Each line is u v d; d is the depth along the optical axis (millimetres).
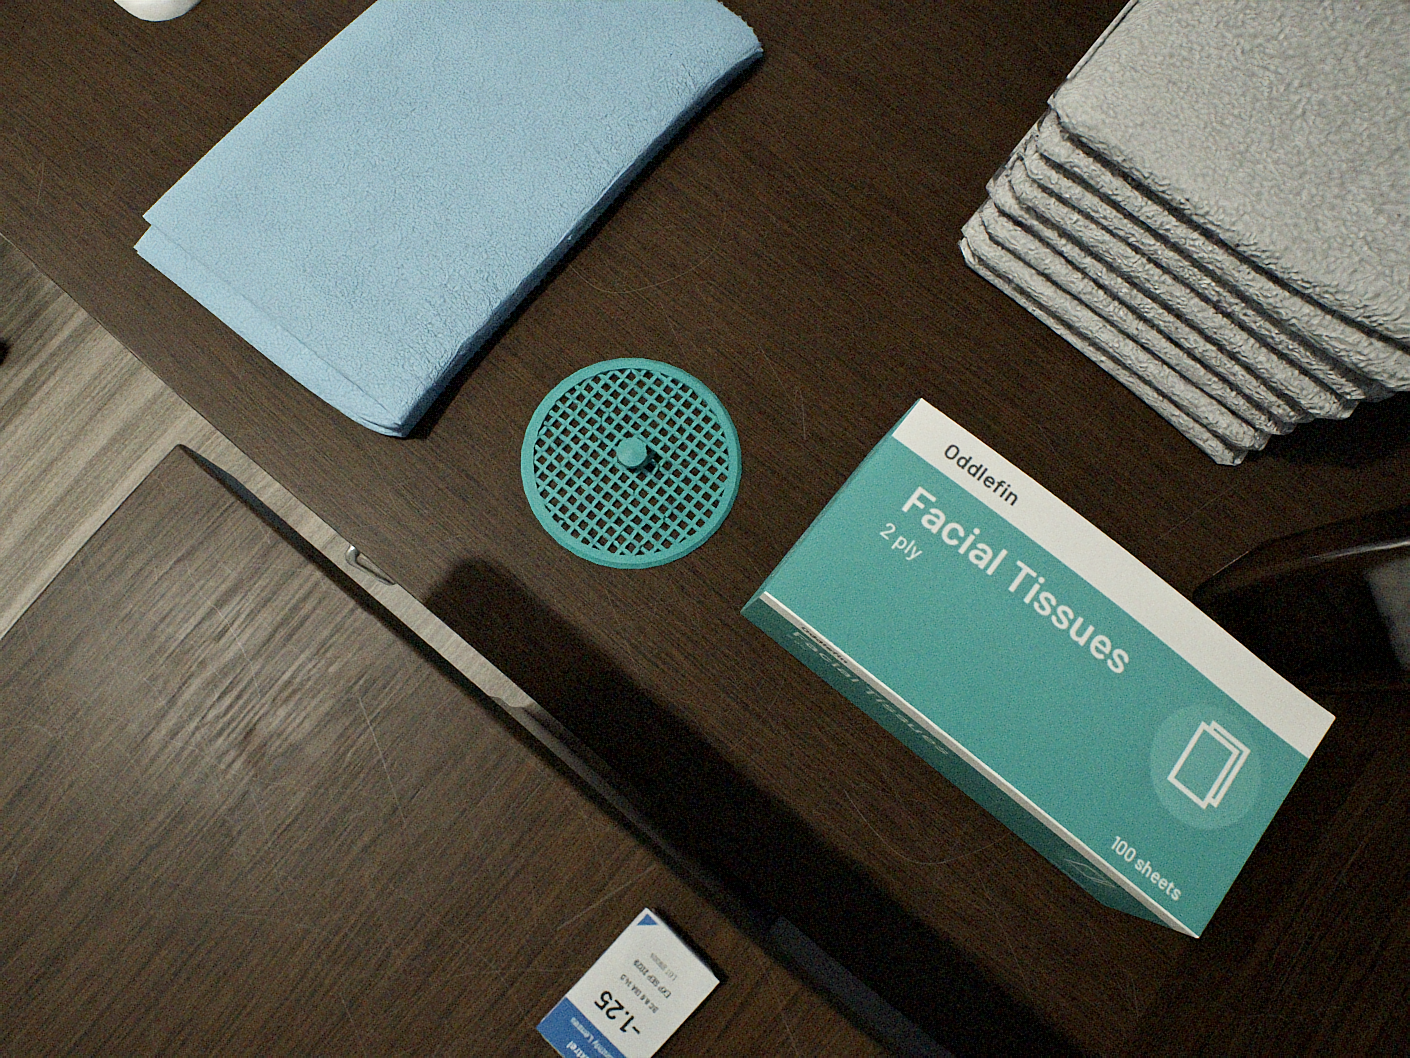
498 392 446
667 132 473
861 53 493
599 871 233
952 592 349
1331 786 375
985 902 389
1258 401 385
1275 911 354
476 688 270
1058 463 436
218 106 487
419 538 428
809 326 454
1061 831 332
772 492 433
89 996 225
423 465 437
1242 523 429
